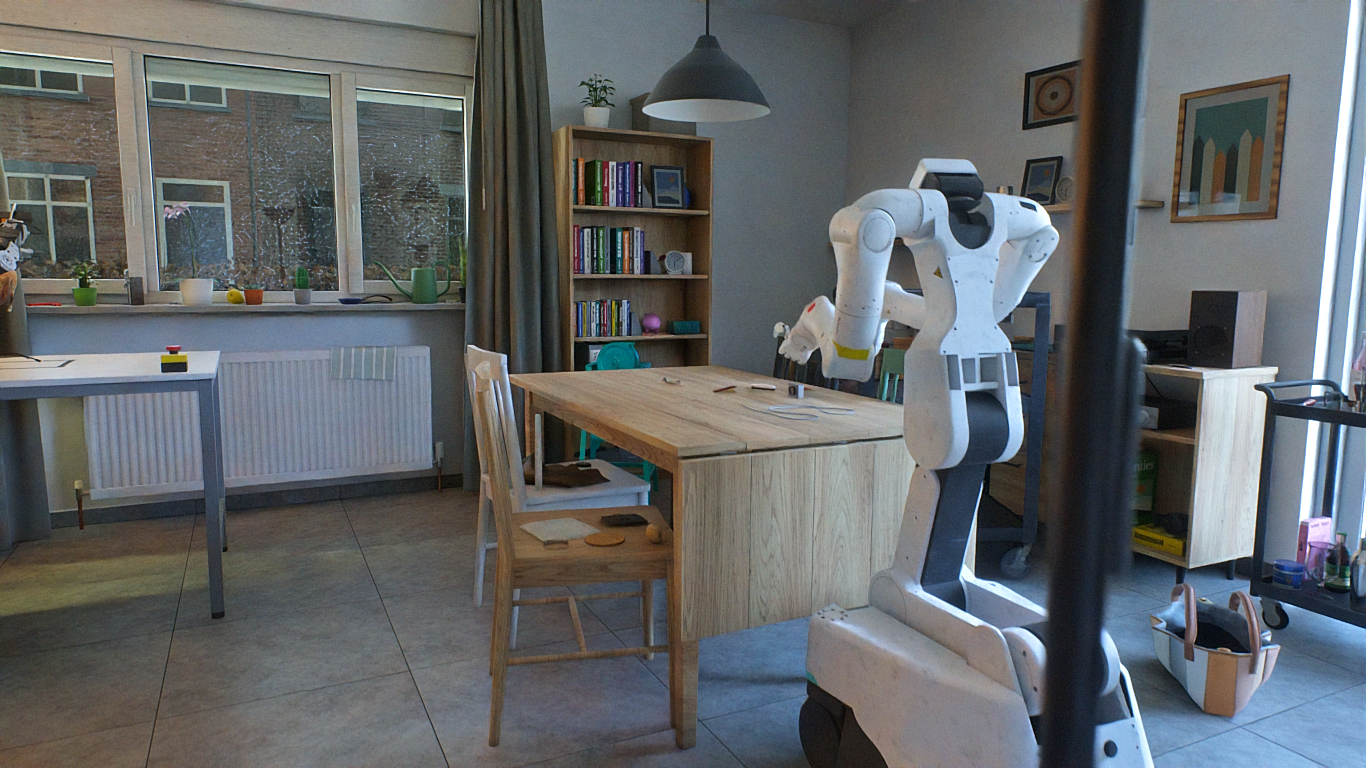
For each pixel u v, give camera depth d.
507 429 2.534
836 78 5.307
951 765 1.611
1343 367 3.088
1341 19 2.977
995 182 4.352
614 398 2.569
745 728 2.176
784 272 5.295
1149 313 3.644
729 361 5.191
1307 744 2.142
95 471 3.727
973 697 1.602
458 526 3.846
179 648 2.606
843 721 1.890
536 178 4.268
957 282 1.788
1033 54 4.113
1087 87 0.335
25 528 3.506
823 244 5.400
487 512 2.908
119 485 3.776
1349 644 2.725
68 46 3.675
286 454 4.053
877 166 5.151
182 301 3.977
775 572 2.001
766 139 5.136
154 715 2.220
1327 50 3.018
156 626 2.763
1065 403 0.350
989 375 1.852
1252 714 2.282
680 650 2.042
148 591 3.056
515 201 4.150
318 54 4.091
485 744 2.093
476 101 4.167
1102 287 0.337
